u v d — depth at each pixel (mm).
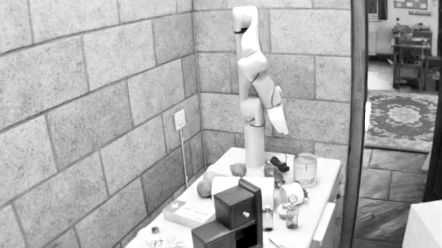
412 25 7672
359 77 1755
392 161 3572
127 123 1599
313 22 1734
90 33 1339
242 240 1267
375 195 3023
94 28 1353
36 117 1152
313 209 1444
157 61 1750
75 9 1249
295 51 1824
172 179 1968
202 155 2250
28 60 1093
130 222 1667
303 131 1951
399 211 2753
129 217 1658
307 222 1365
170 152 1933
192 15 2007
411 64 5725
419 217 1295
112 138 1518
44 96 1173
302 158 1623
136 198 1698
